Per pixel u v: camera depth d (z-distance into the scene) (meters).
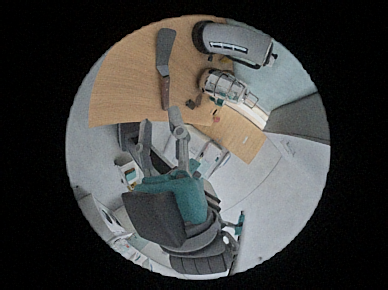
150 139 0.087
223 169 2.330
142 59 0.053
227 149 2.181
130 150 0.684
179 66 0.147
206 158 2.007
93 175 0.307
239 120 1.773
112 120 0.097
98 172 0.430
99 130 0.364
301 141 0.125
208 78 0.231
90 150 0.261
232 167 2.221
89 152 0.244
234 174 2.235
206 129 2.118
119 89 0.068
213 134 2.082
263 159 1.821
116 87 0.058
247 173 2.078
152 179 0.051
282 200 0.647
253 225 0.838
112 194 0.777
